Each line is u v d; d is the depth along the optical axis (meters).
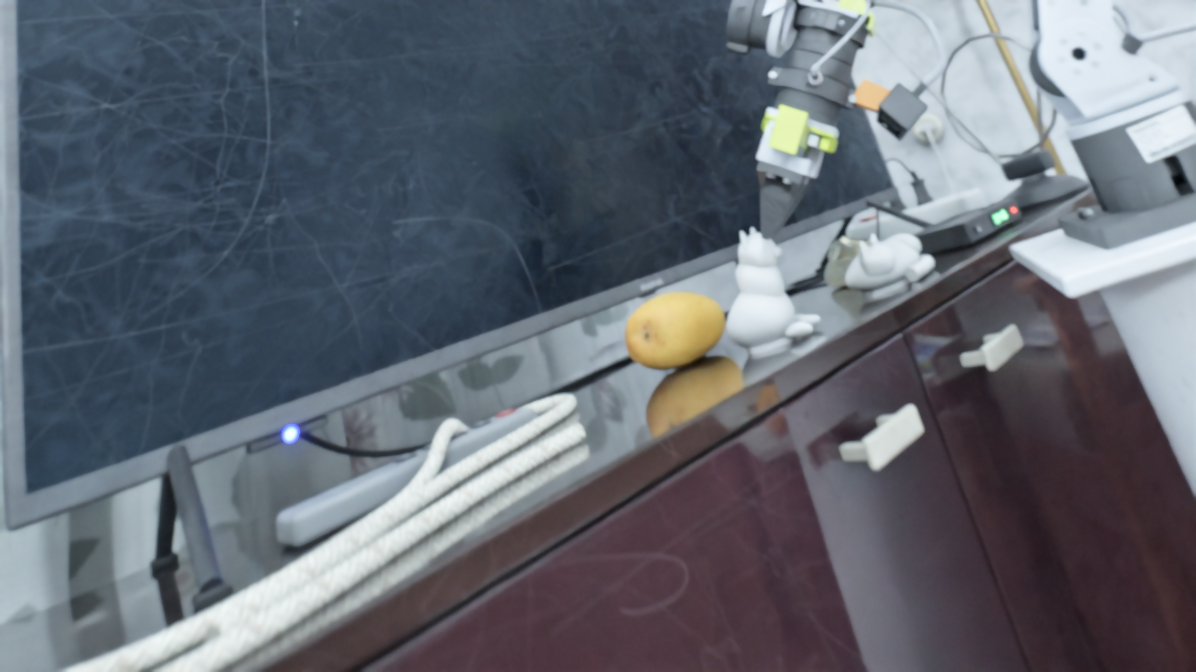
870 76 1.848
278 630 0.289
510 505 0.367
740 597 0.394
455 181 0.658
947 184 1.736
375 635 0.292
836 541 0.449
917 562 0.481
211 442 0.474
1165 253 0.440
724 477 0.420
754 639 0.389
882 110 0.555
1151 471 0.711
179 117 0.543
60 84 0.507
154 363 0.474
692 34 0.944
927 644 0.457
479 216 0.657
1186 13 1.654
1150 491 0.694
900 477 0.504
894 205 1.136
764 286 0.582
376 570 0.334
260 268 0.534
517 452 0.497
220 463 0.651
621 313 1.574
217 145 0.551
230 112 0.567
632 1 0.901
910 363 0.562
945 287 0.632
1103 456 0.671
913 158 1.773
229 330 0.506
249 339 0.511
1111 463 0.674
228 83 0.575
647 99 0.847
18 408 0.427
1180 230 0.470
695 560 0.388
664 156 0.825
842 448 0.480
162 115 0.537
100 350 0.460
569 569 0.347
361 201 0.599
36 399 0.433
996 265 0.698
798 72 0.606
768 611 0.401
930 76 0.592
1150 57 1.658
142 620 0.384
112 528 0.603
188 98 0.553
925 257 0.689
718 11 0.997
